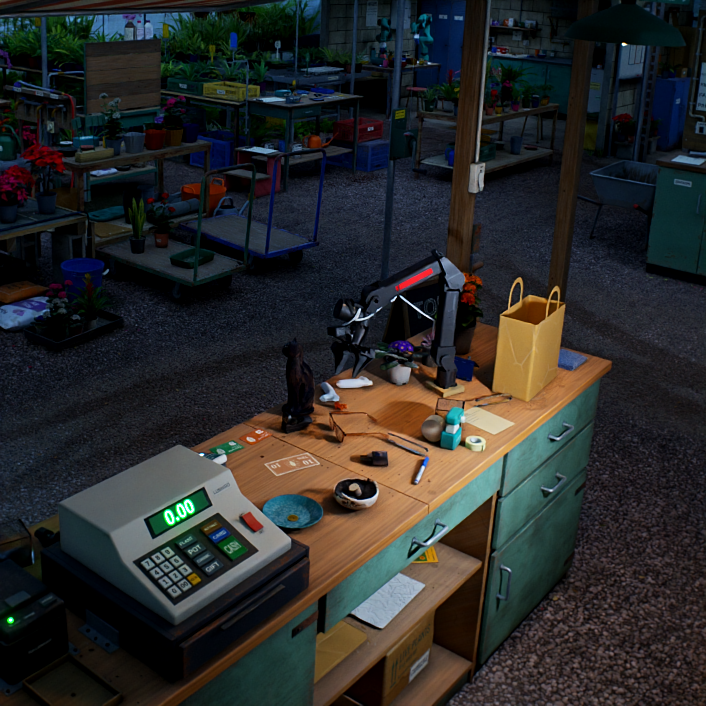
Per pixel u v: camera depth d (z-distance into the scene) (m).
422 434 2.676
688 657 3.072
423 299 4.405
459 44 15.445
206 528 1.896
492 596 2.860
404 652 2.721
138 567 1.764
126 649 1.763
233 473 2.430
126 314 5.928
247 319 5.949
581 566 3.571
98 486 1.933
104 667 1.722
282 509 2.270
